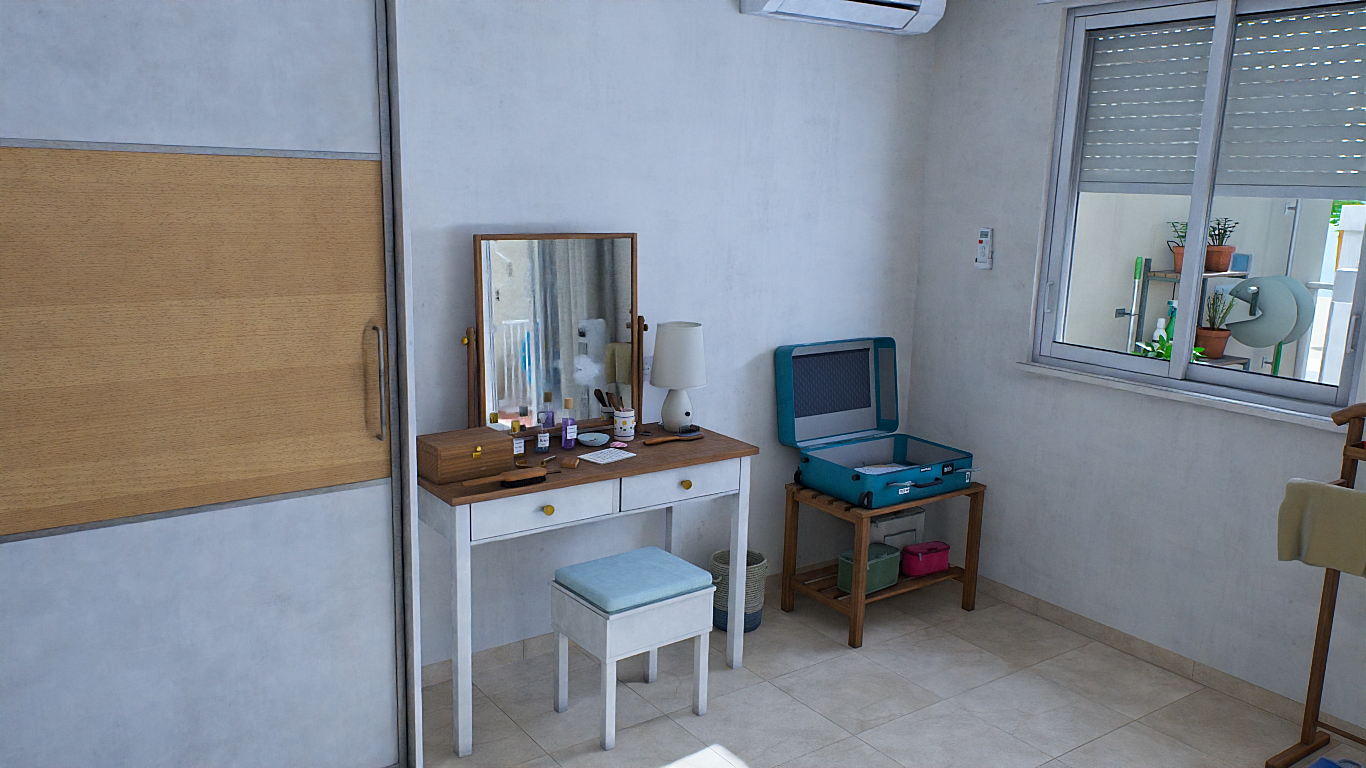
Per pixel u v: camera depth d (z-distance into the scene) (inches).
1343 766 116.08
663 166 138.55
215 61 85.46
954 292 165.04
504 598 136.28
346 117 92.13
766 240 151.06
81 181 81.63
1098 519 148.52
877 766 116.96
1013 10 151.79
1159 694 135.64
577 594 119.43
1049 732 125.38
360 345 96.45
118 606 88.64
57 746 87.98
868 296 165.20
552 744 119.44
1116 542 146.63
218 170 86.99
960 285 163.97
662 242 140.62
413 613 101.99
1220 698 135.23
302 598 97.63
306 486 95.92
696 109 139.97
